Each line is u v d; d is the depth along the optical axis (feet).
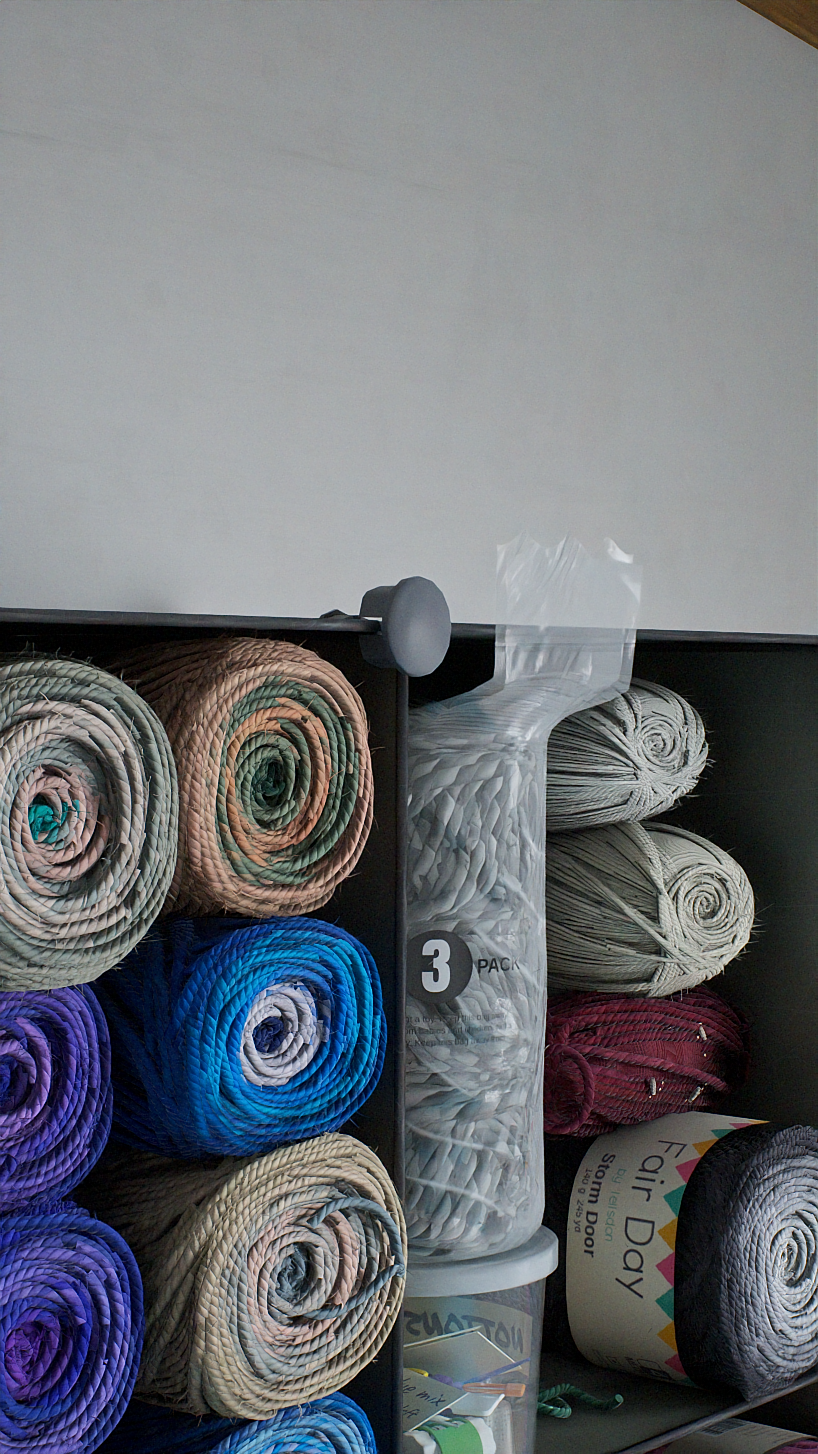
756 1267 3.269
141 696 2.514
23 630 3.019
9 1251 2.306
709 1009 3.521
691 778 3.505
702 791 3.675
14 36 3.891
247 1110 2.515
